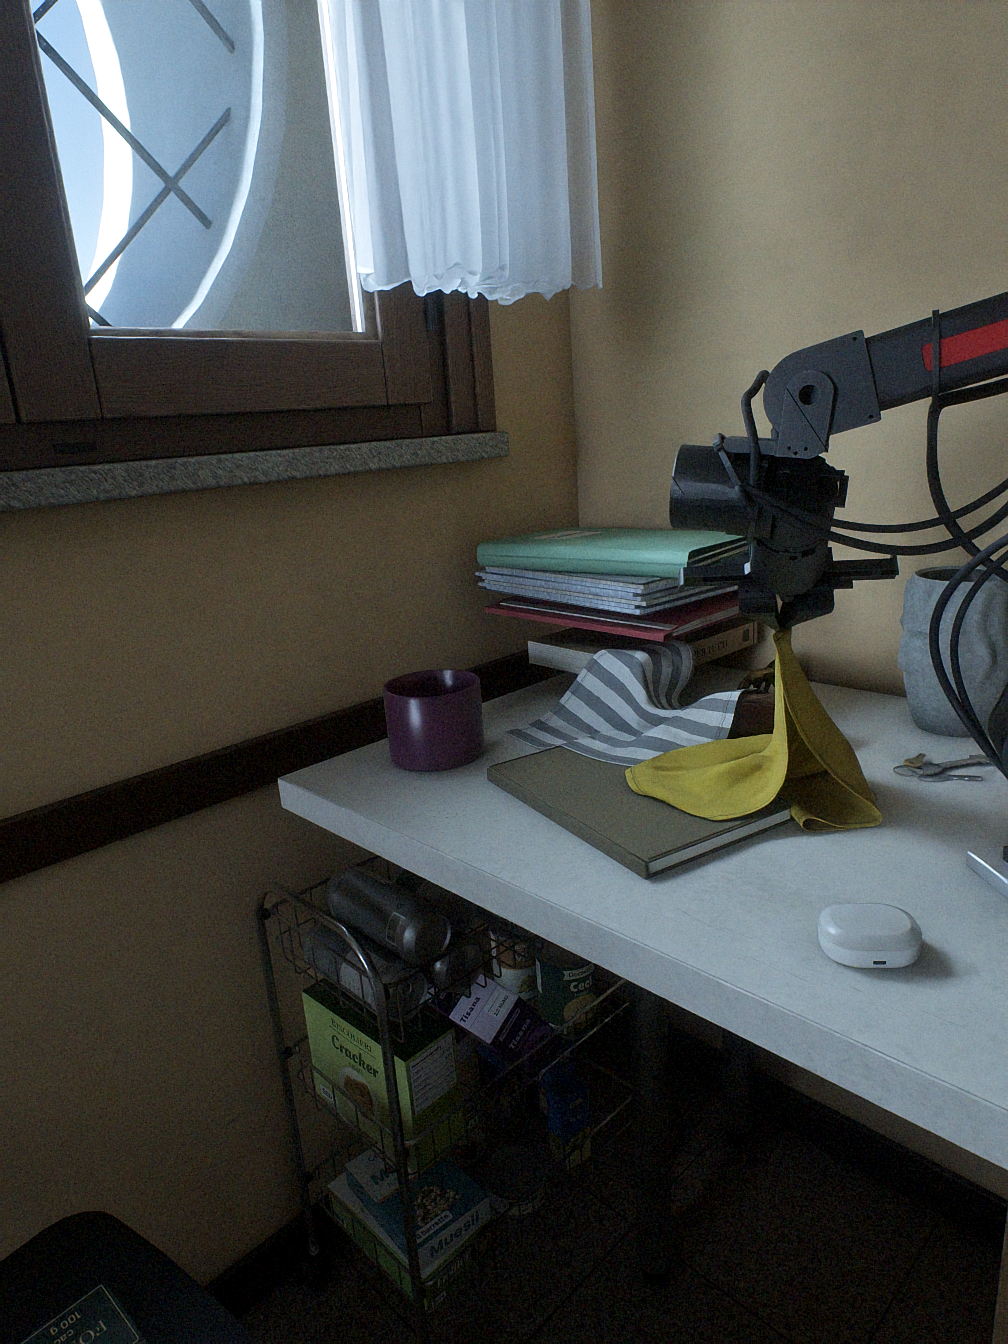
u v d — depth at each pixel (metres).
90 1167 0.985
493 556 1.164
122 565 0.910
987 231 0.912
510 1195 1.143
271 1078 1.143
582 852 0.751
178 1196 1.071
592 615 1.113
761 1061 1.406
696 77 1.094
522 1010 1.061
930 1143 1.221
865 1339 1.070
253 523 1.007
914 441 1.013
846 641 1.132
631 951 0.625
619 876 0.708
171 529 0.941
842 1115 1.312
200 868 1.026
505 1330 1.111
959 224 0.929
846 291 1.027
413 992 0.939
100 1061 0.975
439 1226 1.047
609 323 1.275
